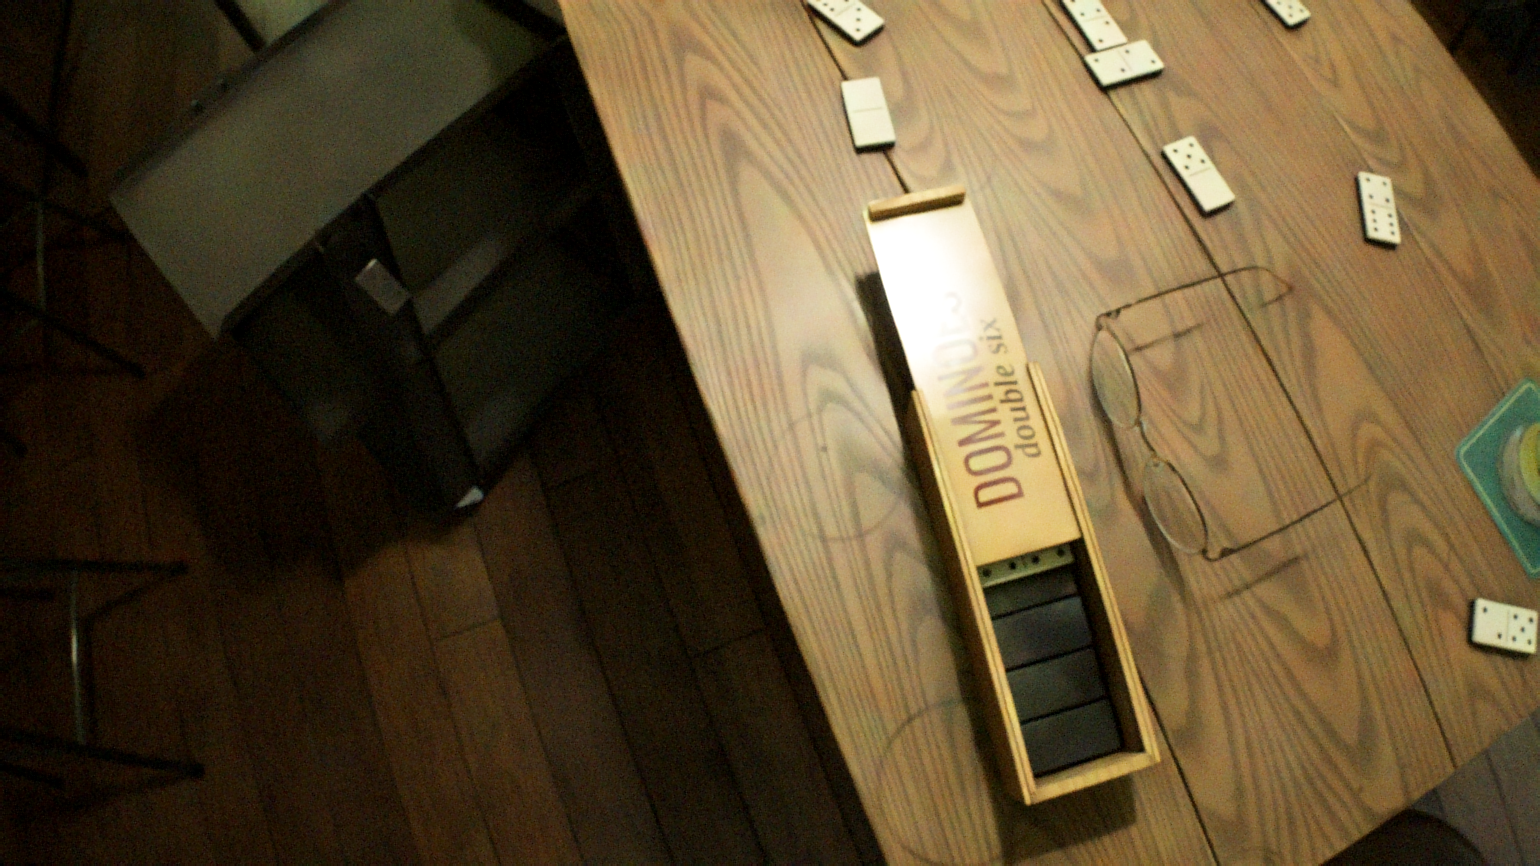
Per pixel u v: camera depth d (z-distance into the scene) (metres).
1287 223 0.487
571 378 1.440
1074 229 0.489
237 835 1.308
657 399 1.534
